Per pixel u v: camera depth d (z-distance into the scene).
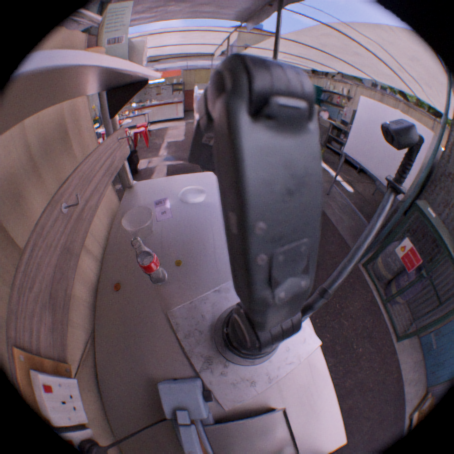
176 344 0.323
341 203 2.208
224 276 0.459
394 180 0.250
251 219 0.092
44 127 0.191
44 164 0.241
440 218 0.707
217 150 0.099
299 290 0.123
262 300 0.116
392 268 1.126
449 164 0.458
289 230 0.105
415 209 0.787
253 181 0.085
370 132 1.251
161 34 1.180
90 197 0.330
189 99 6.429
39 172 0.217
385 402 0.390
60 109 0.235
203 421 0.174
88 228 0.315
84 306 0.362
